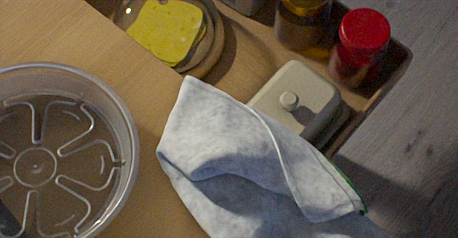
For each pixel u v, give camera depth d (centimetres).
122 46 67.8
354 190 60.3
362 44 90.8
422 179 143.0
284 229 59.8
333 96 91.8
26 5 69.6
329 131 95.1
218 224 58.3
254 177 59.2
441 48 156.5
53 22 68.8
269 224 59.0
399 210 140.1
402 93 151.4
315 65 100.9
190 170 59.0
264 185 59.5
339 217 59.9
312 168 61.5
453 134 147.5
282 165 60.5
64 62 66.9
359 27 92.0
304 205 59.0
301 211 59.2
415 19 159.7
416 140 146.7
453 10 160.9
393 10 160.6
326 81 92.9
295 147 62.7
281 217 60.2
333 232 59.2
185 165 59.5
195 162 58.9
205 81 99.4
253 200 59.6
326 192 59.4
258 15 104.3
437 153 145.6
